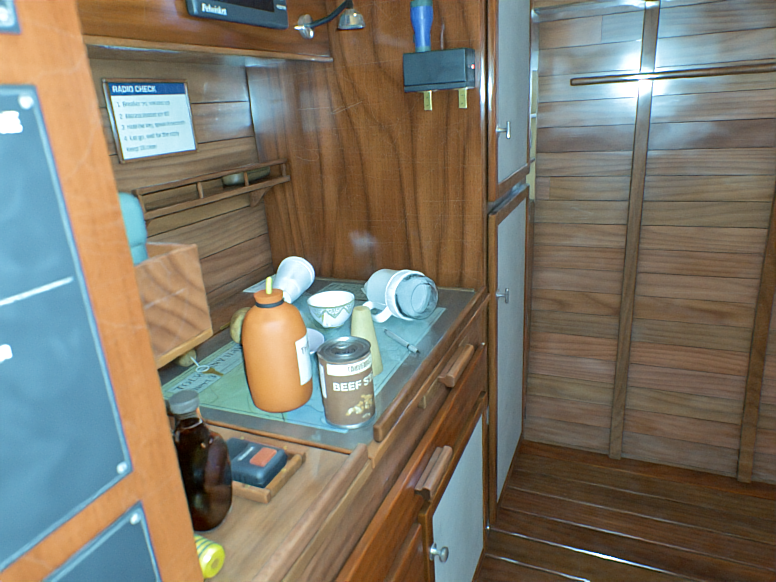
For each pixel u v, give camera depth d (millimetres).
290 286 1291
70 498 348
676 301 1905
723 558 1586
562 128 1885
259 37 1059
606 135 1838
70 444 345
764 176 1699
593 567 1583
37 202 314
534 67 1785
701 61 1669
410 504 905
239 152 1415
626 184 1862
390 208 1374
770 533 1660
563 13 1773
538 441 2165
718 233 1798
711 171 1751
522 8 1464
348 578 708
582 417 2094
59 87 324
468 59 1135
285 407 832
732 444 1900
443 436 1055
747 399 1852
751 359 1830
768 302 1777
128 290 381
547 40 1816
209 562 550
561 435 2129
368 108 1312
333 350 798
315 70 1335
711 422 1921
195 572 465
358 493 761
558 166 1930
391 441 791
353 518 752
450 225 1325
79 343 346
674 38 1677
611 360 2031
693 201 1799
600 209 1921
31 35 307
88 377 353
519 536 1717
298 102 1381
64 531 349
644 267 1919
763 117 1652
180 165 1233
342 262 1483
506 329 1594
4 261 300
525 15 1508
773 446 1852
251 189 1314
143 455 404
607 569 1574
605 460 2033
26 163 307
